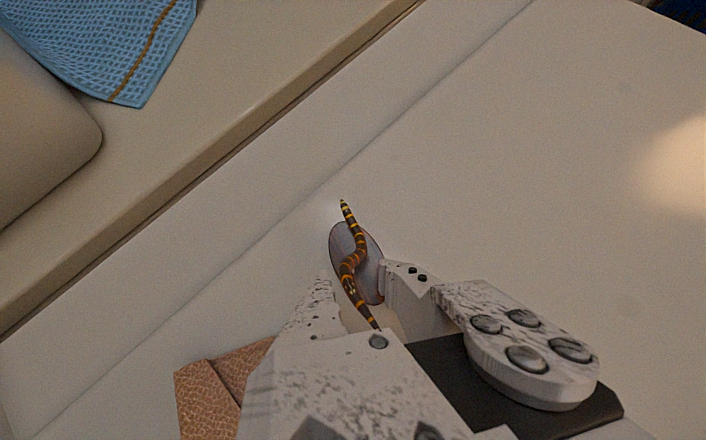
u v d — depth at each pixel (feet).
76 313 0.605
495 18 0.743
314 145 0.676
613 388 0.411
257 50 0.798
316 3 0.834
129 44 0.850
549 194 0.512
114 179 0.707
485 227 0.506
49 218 0.690
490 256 0.489
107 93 0.786
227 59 0.799
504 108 0.579
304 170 0.657
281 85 0.751
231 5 0.871
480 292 0.218
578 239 0.482
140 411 0.469
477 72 0.615
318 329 0.221
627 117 0.544
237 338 0.490
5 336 0.700
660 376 0.410
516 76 0.601
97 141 0.722
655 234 0.472
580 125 0.549
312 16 0.818
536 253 0.482
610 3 0.636
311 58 0.767
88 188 0.707
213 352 0.487
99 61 0.840
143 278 0.614
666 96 0.549
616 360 0.422
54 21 0.926
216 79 0.779
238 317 0.501
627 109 0.549
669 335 0.425
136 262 0.628
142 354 0.499
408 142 0.578
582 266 0.468
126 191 0.692
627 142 0.528
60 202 0.702
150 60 0.818
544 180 0.522
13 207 0.666
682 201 0.484
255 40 0.811
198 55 0.817
